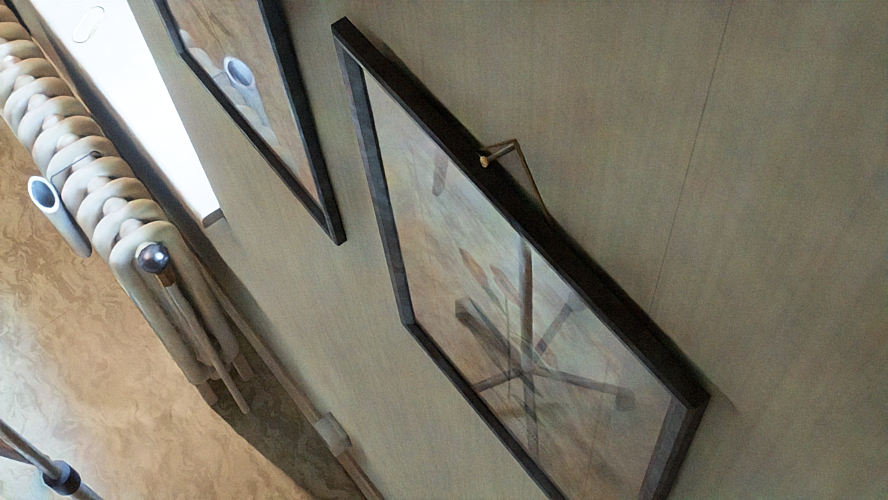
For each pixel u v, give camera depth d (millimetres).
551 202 558
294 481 2477
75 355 2651
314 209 1049
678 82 391
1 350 2665
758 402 492
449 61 561
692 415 521
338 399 1937
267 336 2384
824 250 376
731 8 340
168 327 2203
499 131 561
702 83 378
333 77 758
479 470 1182
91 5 1961
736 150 385
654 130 426
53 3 1967
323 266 1248
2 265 2780
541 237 561
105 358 2643
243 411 2546
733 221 416
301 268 1396
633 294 539
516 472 1025
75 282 2747
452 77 571
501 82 522
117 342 2662
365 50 625
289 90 824
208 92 1134
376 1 599
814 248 381
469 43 526
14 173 2913
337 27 634
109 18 1944
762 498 555
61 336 2677
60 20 1947
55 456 2530
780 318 430
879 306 368
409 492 1865
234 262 2046
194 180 1772
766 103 354
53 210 2018
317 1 687
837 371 417
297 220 1213
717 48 359
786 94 343
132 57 1900
